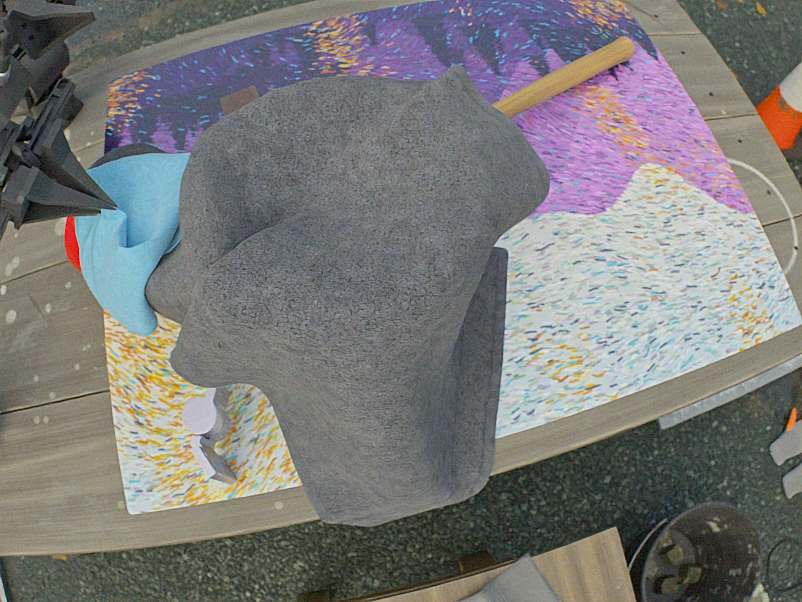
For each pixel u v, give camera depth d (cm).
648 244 56.2
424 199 36.0
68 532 44.7
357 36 67.4
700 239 56.5
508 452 48.5
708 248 56.1
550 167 59.6
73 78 66.9
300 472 45.7
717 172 60.0
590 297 53.9
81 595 116.4
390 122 38.1
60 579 117.5
